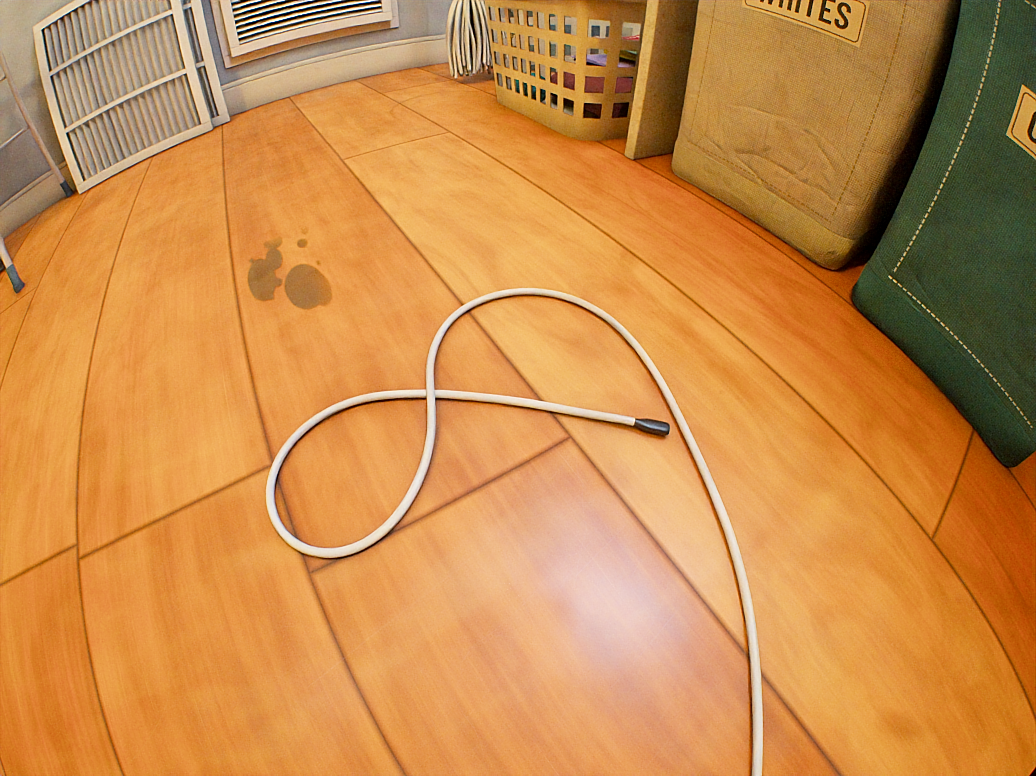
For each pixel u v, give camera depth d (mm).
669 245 446
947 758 111
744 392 318
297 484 266
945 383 307
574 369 331
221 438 286
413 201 501
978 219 220
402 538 246
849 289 415
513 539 248
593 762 166
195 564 225
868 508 248
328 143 657
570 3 468
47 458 261
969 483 249
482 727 180
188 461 272
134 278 426
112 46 538
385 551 241
